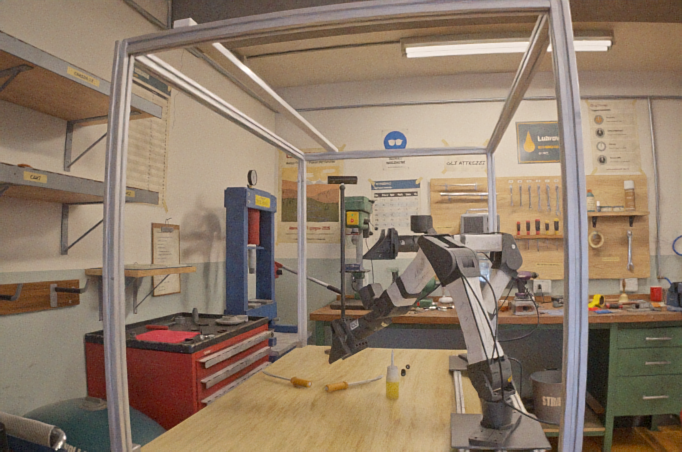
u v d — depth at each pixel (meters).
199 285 2.444
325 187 3.468
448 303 3.131
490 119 3.231
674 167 2.923
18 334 1.292
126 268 1.627
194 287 2.393
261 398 1.271
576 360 0.650
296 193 3.515
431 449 0.923
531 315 2.479
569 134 0.663
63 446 0.995
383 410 1.176
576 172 0.665
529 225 3.072
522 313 2.517
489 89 3.242
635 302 2.670
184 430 1.010
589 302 2.878
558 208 3.045
